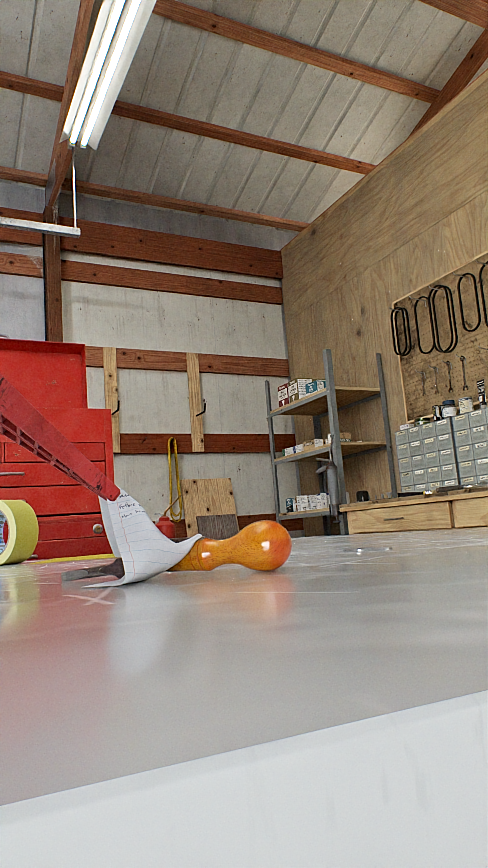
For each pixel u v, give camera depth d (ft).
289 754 0.246
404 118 14.549
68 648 0.500
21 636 0.590
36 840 0.205
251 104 13.393
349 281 13.845
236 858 0.230
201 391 15.041
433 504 8.948
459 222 10.962
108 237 14.385
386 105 14.119
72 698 0.336
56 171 12.749
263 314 16.254
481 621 0.478
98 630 0.590
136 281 14.646
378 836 0.255
